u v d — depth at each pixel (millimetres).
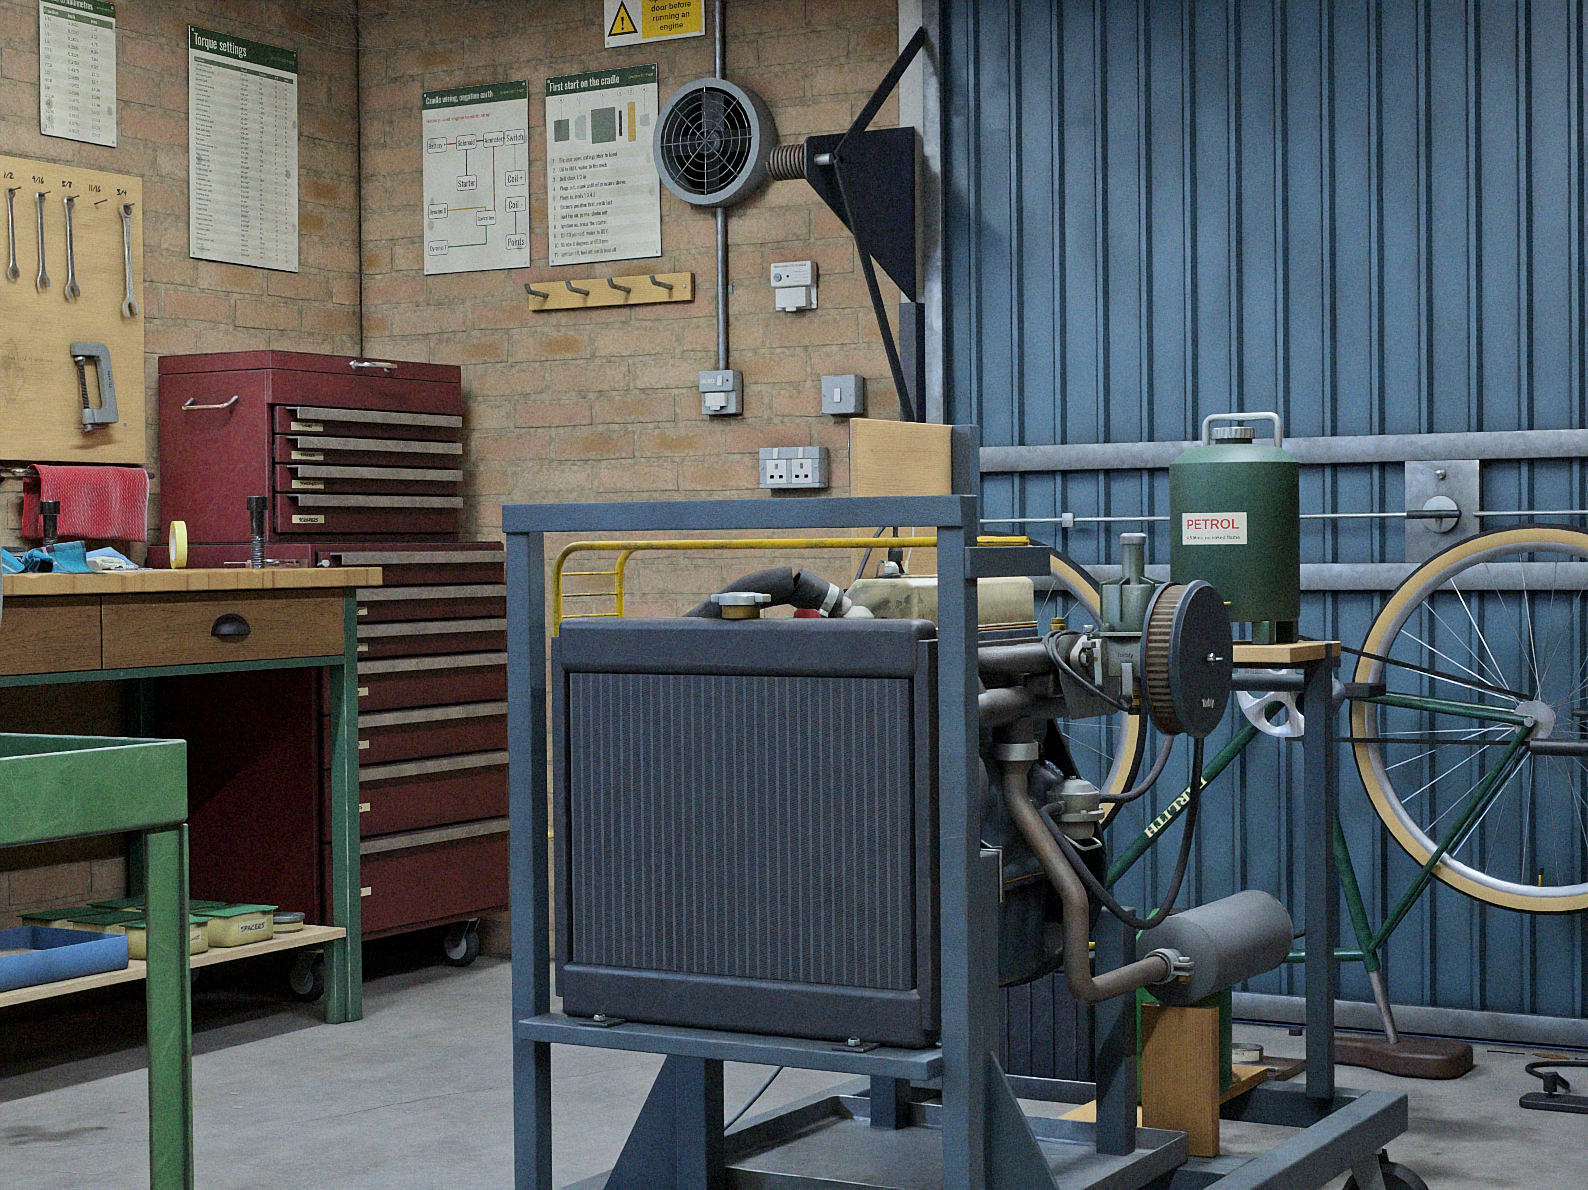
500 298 6016
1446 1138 4121
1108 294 5255
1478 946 4902
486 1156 4069
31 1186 3901
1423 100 4918
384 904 5544
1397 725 4982
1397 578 4942
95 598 4636
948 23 5418
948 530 2536
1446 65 4907
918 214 5477
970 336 5400
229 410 5471
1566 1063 4672
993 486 5391
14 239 5225
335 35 6135
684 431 5777
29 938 4876
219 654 4910
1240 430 3432
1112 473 5260
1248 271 5109
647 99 5797
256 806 5446
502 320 6013
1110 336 5255
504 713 5909
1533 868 4856
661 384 5802
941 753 2545
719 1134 2943
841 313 5576
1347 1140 3272
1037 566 2658
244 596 4969
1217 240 5139
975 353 5391
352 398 5638
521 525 2779
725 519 2654
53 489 5262
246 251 5863
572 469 5926
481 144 6023
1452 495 4887
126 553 5555
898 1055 2556
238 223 5840
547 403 5956
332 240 6129
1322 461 5009
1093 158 5265
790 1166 3088
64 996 5402
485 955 6079
